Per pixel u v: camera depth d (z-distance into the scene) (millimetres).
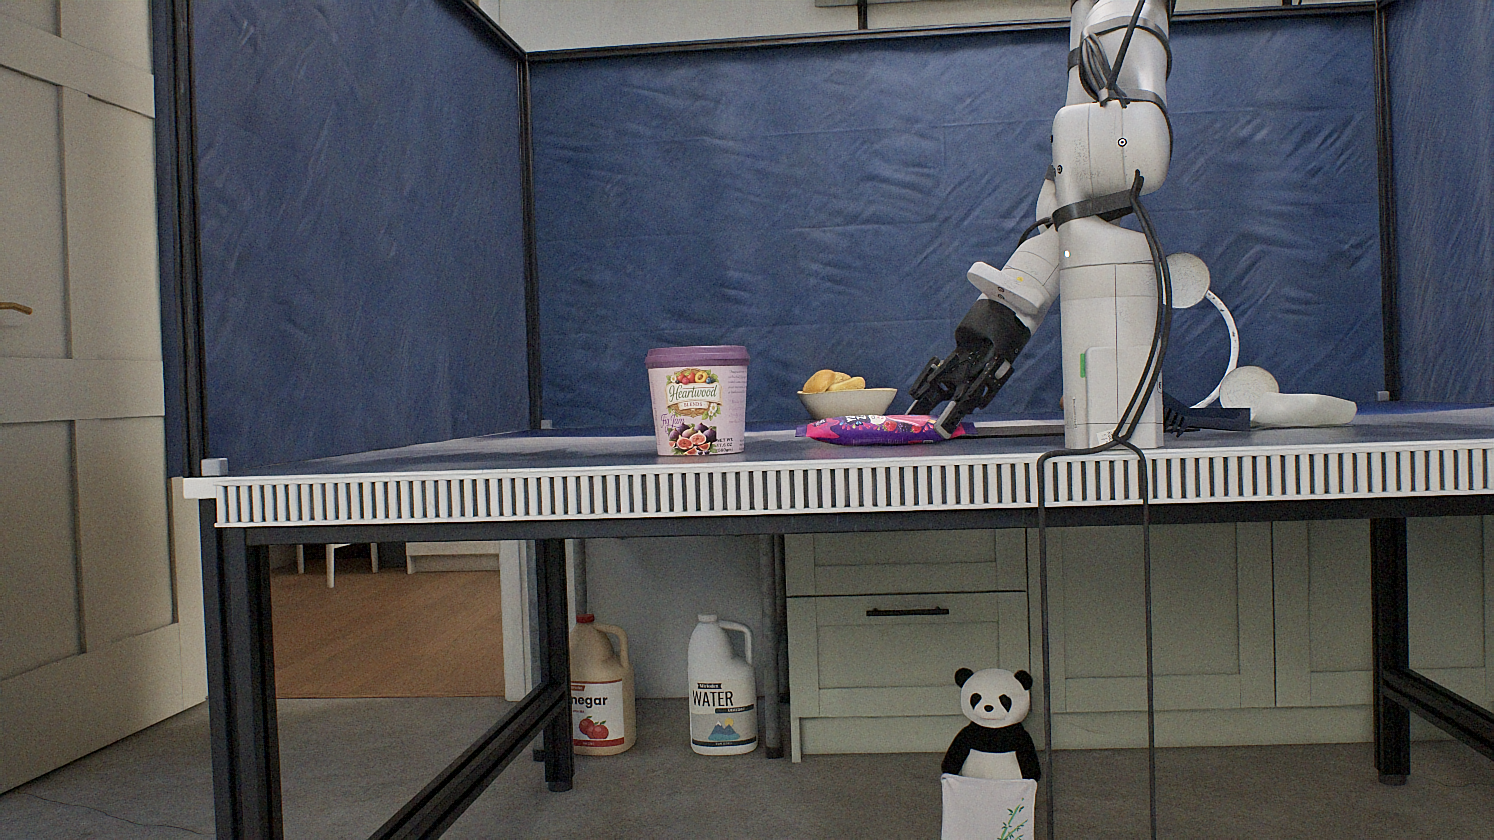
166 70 1241
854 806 2323
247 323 1381
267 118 1451
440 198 2038
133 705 2980
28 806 2460
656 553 3198
